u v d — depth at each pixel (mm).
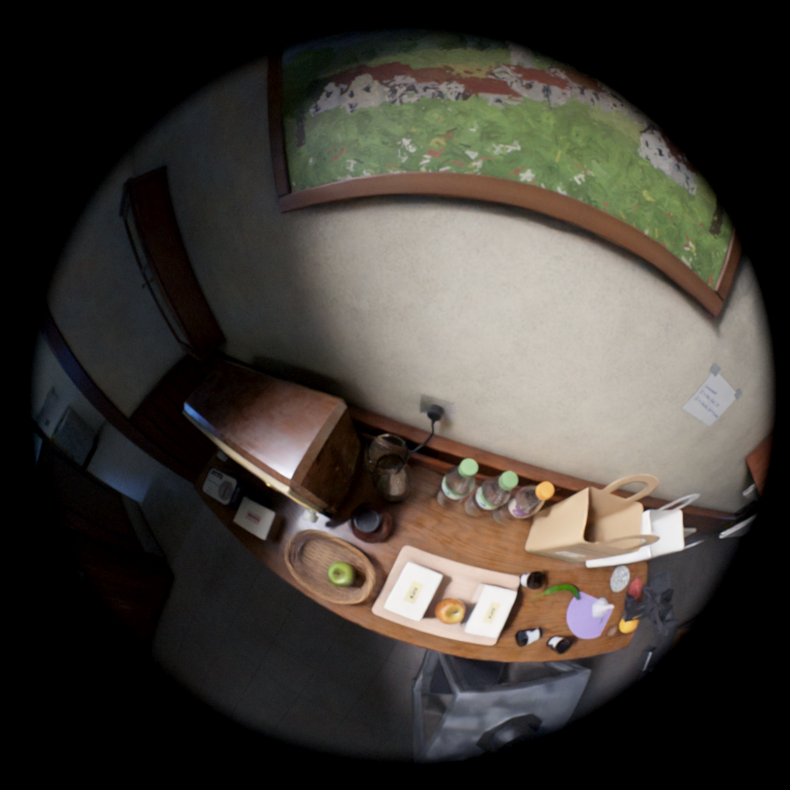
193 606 616
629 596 185
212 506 490
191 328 550
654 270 118
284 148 155
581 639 203
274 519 460
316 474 360
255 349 662
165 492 1194
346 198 211
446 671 339
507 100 60
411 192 185
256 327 557
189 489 1273
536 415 381
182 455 959
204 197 243
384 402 563
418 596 339
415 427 585
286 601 866
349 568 385
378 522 453
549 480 464
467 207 190
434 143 132
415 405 518
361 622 333
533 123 73
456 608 311
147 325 600
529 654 224
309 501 374
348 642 726
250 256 358
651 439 266
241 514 449
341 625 805
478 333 317
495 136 104
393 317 360
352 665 607
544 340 273
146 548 653
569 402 324
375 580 410
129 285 414
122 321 443
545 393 337
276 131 126
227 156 162
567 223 151
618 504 298
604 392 273
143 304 536
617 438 316
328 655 642
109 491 658
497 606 306
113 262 266
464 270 254
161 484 1234
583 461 409
